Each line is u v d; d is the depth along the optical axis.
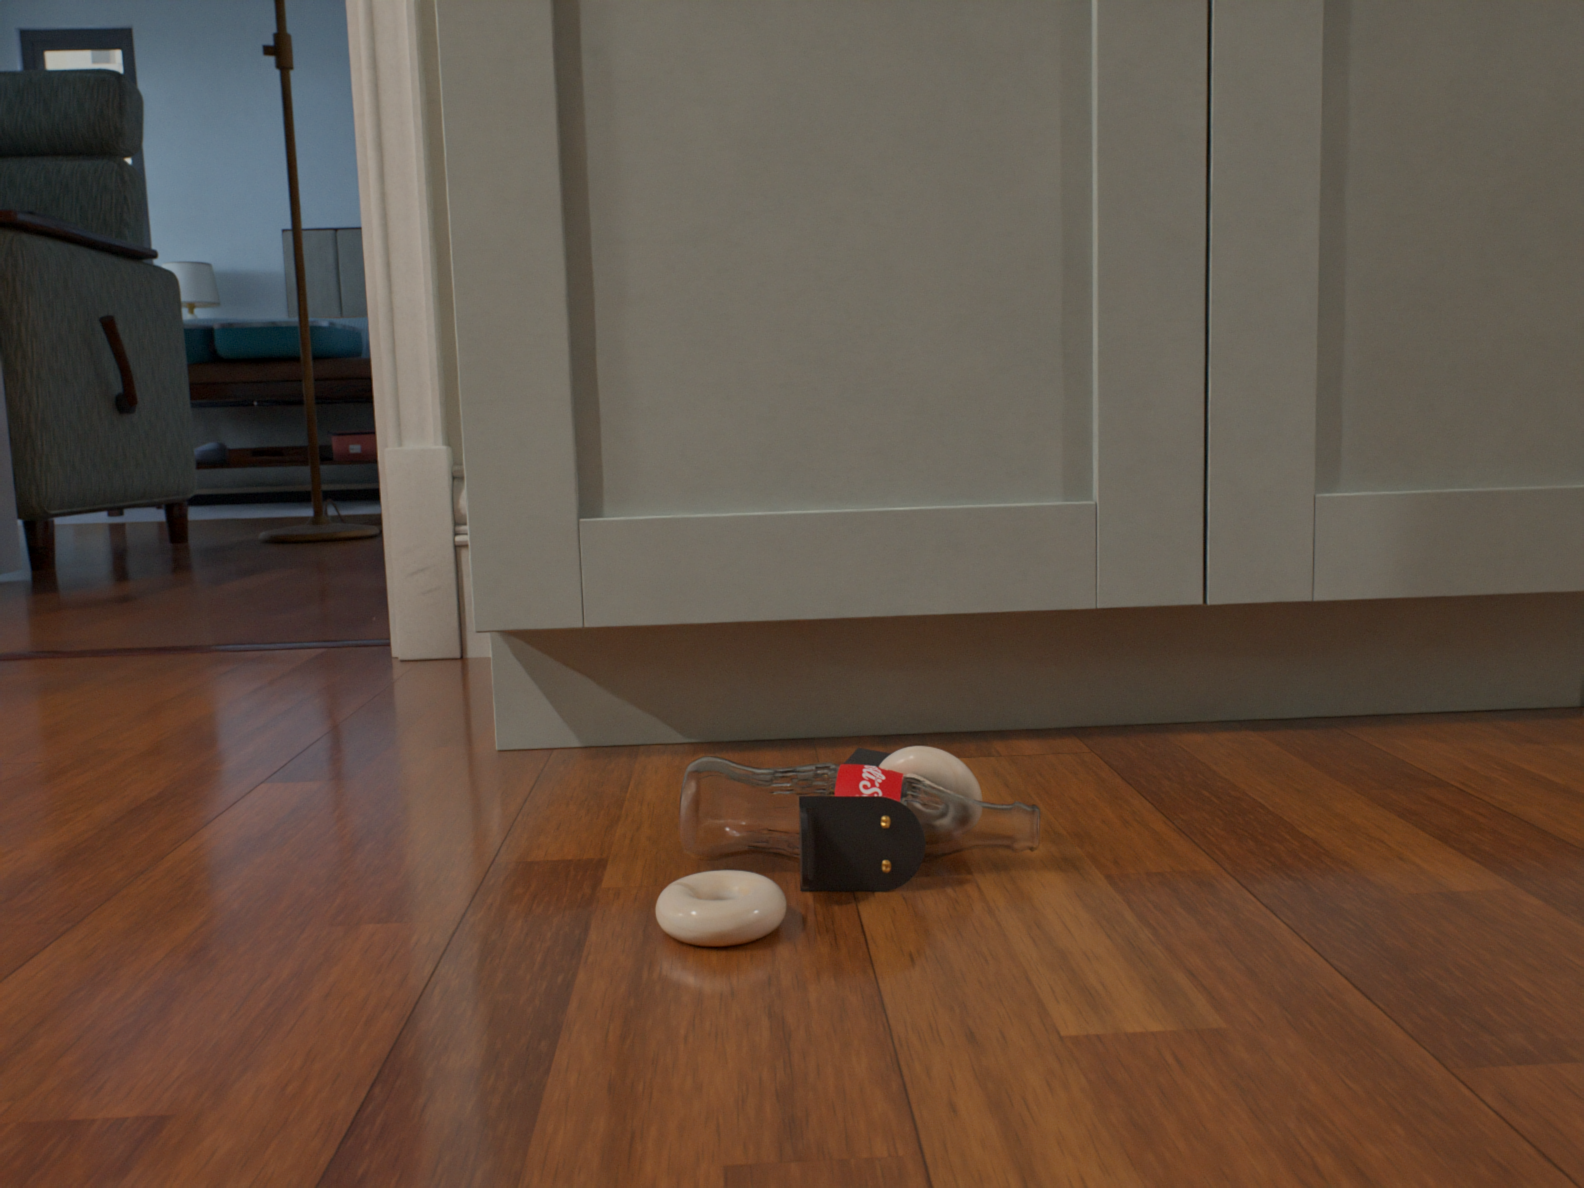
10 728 1.049
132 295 2.673
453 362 1.295
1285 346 0.848
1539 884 0.607
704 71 0.819
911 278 0.840
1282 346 0.848
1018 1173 0.388
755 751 0.900
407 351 1.281
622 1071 0.458
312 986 0.537
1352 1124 0.409
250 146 6.419
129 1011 0.518
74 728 1.042
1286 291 0.844
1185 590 0.865
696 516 0.845
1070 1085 0.438
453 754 0.919
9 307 2.287
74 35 6.364
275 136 6.418
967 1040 0.472
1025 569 0.859
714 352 0.841
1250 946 0.547
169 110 6.382
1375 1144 0.398
